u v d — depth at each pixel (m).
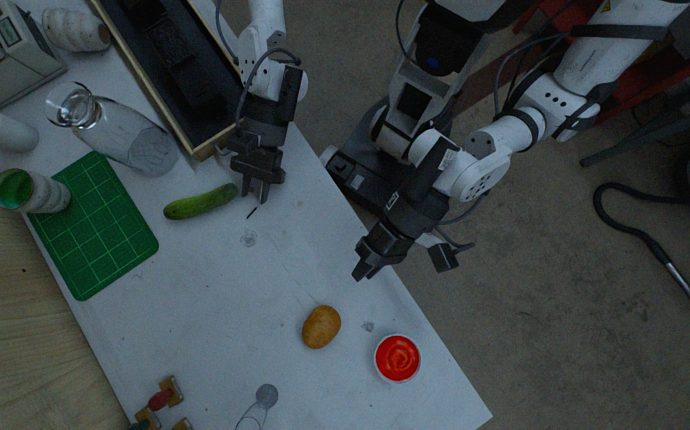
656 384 1.501
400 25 1.775
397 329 0.674
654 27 0.408
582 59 0.480
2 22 0.666
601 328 1.539
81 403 0.590
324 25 1.780
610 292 1.562
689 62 1.465
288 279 0.691
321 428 0.648
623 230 1.581
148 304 0.686
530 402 1.495
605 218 1.587
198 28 0.754
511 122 0.514
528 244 1.599
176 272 0.695
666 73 1.565
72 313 0.686
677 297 1.556
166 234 0.707
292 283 0.689
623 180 1.640
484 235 1.607
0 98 0.727
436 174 0.440
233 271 0.694
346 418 0.650
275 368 0.665
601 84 0.488
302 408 0.654
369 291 0.686
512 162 1.659
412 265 1.589
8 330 0.552
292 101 0.566
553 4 1.547
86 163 0.728
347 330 0.675
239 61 0.565
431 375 0.661
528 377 1.511
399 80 0.802
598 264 1.582
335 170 1.443
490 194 1.636
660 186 1.634
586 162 1.615
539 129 0.529
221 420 0.652
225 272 0.694
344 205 0.713
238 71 0.701
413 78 0.798
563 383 1.506
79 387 0.605
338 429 0.648
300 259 0.697
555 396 1.498
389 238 0.503
